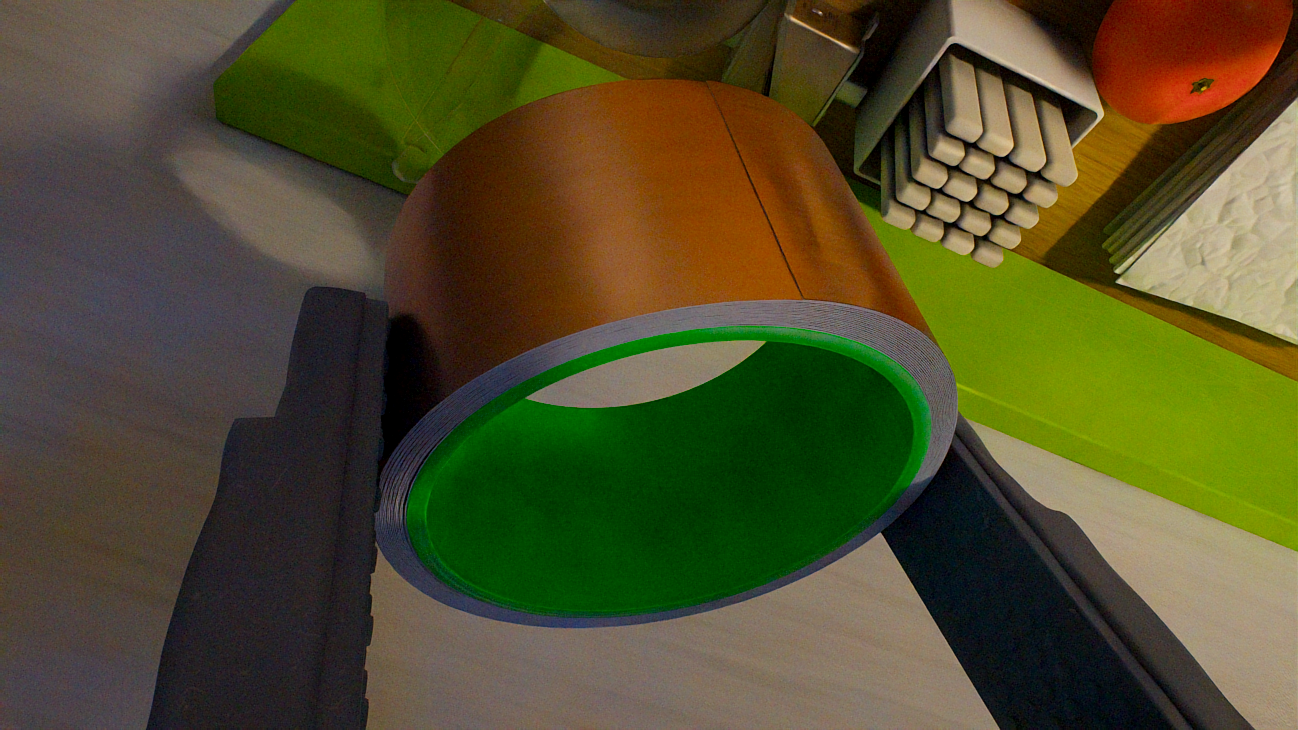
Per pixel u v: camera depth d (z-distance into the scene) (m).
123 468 0.242
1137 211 0.409
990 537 0.125
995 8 0.337
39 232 0.274
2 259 0.264
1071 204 0.422
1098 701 0.104
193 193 0.305
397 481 0.105
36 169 0.287
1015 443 0.395
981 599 0.124
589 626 0.154
